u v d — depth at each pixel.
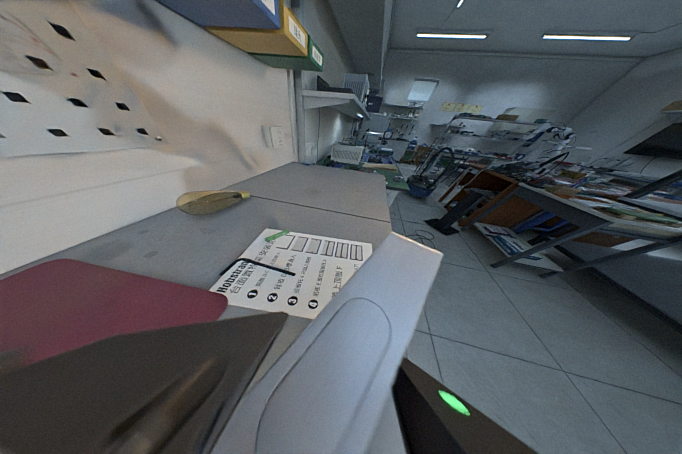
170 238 0.235
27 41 0.137
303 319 0.157
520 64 3.009
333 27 0.707
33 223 0.178
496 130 3.632
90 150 0.198
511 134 3.823
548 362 0.689
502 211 1.422
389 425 0.106
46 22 0.142
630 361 0.722
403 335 0.053
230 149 0.395
